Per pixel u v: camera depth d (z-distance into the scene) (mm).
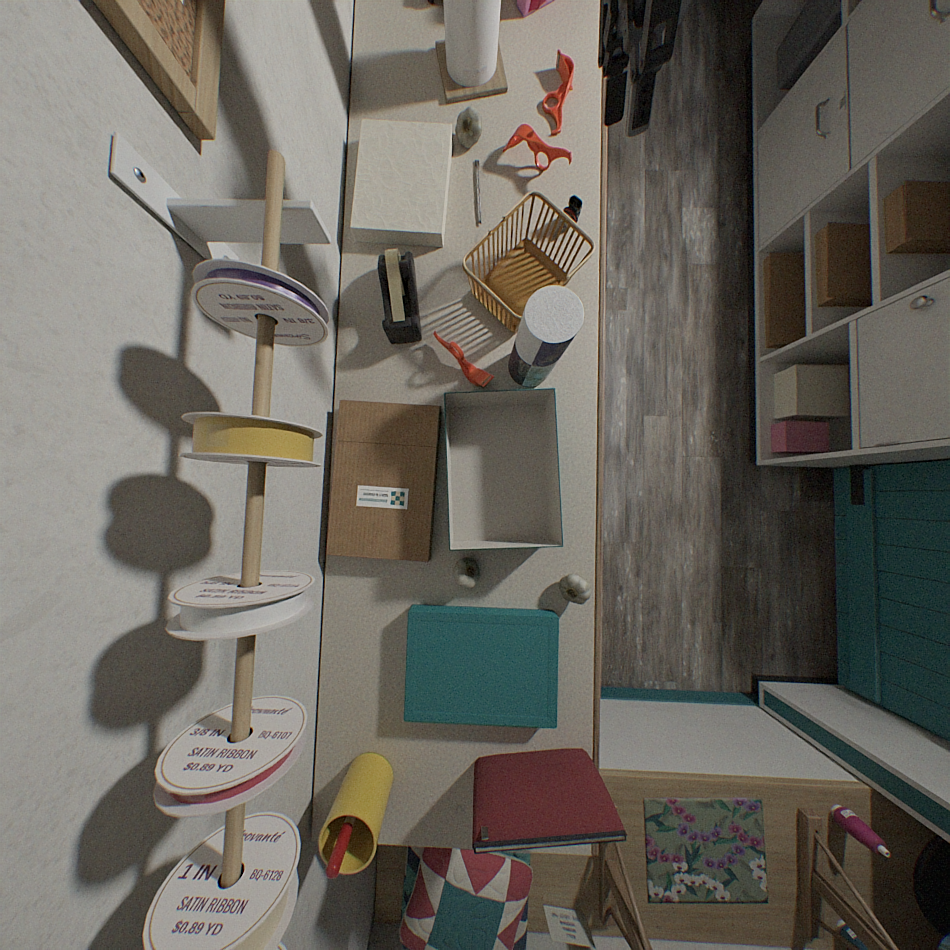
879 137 965
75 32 187
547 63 570
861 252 1104
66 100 184
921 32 881
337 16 523
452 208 560
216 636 178
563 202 557
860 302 1123
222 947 176
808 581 1403
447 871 784
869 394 970
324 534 537
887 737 1005
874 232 973
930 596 1026
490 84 560
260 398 219
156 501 244
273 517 393
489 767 489
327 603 532
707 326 1465
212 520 299
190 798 177
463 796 513
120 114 211
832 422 1326
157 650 249
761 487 1426
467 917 763
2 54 158
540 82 568
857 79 1027
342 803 433
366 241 558
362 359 550
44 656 182
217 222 253
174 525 260
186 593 196
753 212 1451
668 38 269
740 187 1494
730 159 1501
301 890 496
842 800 936
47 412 180
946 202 908
